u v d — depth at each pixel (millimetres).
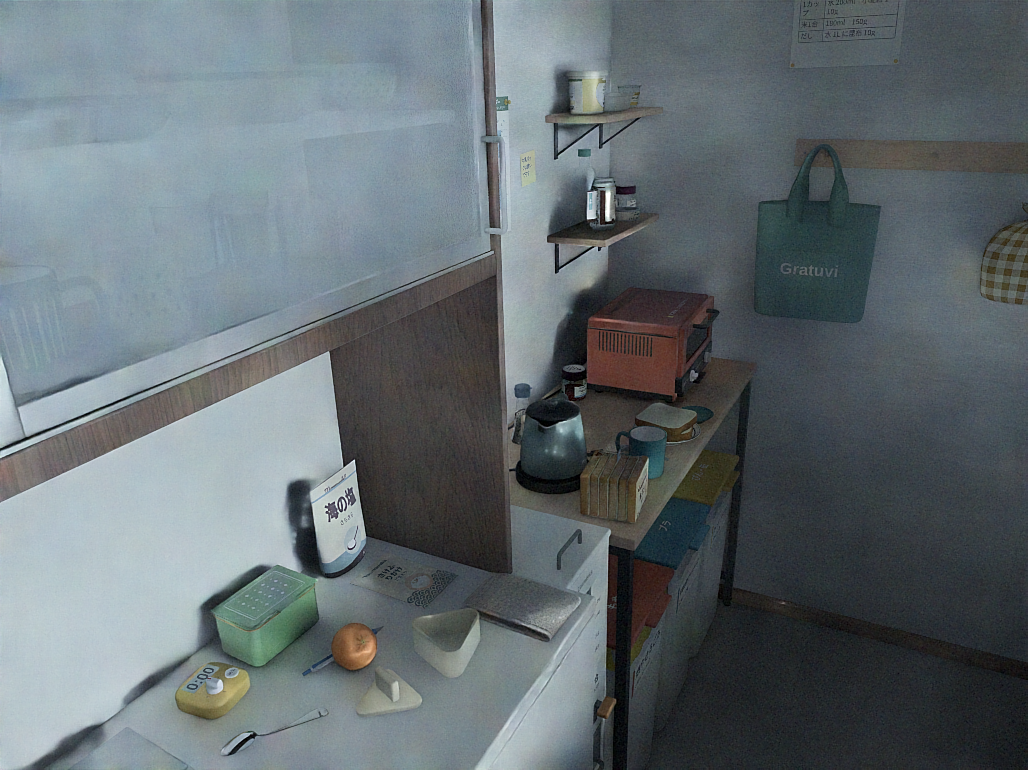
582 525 1495
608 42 2201
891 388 2188
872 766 2019
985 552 2222
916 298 2080
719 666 2375
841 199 1986
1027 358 2007
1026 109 1830
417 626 1147
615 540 1492
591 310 2392
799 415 2337
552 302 2133
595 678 1552
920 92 1917
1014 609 2238
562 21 1935
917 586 2348
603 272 2432
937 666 2348
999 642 2291
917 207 2005
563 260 2155
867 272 2025
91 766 930
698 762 2048
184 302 776
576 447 1635
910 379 2157
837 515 2388
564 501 1612
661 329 1985
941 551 2279
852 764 2027
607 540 1487
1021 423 2065
